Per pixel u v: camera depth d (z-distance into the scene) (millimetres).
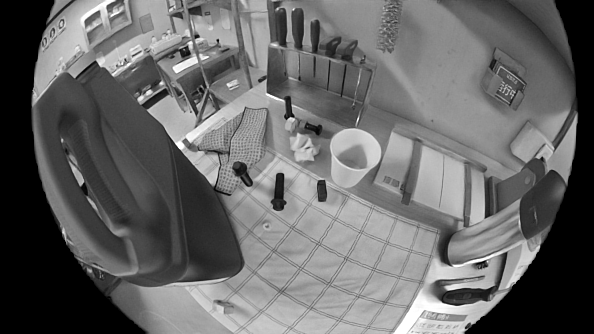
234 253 142
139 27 1483
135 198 66
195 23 1550
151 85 2006
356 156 291
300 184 275
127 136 78
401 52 314
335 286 137
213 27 1375
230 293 117
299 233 208
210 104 1860
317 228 214
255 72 1173
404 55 314
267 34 1051
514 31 101
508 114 182
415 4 235
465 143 305
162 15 1756
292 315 99
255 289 130
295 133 372
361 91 439
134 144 82
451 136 328
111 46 1142
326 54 345
